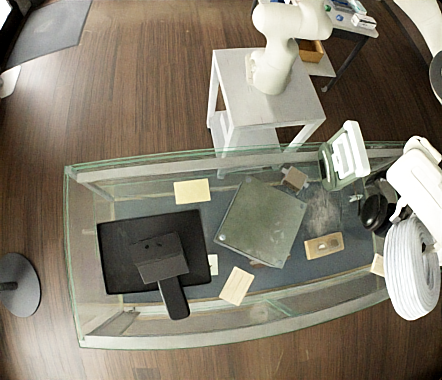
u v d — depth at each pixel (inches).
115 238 23.62
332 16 43.83
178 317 20.63
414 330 57.21
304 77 38.50
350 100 73.56
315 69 64.83
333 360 55.04
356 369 54.25
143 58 72.10
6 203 59.20
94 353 52.27
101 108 67.35
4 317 51.23
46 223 59.11
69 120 66.04
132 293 22.12
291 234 20.72
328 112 71.57
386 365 54.34
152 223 24.19
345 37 48.48
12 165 61.87
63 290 55.56
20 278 53.89
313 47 66.17
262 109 36.40
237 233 20.49
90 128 65.78
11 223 58.08
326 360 55.04
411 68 82.61
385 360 54.81
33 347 50.31
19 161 62.31
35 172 61.95
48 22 76.06
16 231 57.74
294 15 22.91
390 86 77.57
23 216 58.92
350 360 55.02
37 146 63.70
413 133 73.44
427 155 10.84
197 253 23.82
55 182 61.75
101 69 70.56
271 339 56.23
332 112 71.71
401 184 12.22
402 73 80.65
